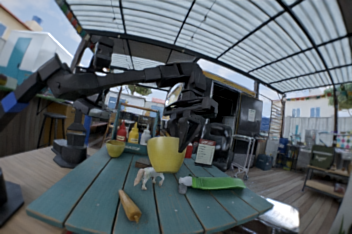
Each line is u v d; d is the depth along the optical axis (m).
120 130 0.643
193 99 0.242
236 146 2.881
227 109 4.490
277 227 0.492
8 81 0.430
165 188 0.360
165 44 2.439
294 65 2.259
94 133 3.395
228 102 4.510
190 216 0.240
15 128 0.629
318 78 2.310
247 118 2.983
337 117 1.915
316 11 0.779
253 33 1.697
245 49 2.305
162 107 13.792
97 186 0.258
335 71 1.637
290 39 1.554
